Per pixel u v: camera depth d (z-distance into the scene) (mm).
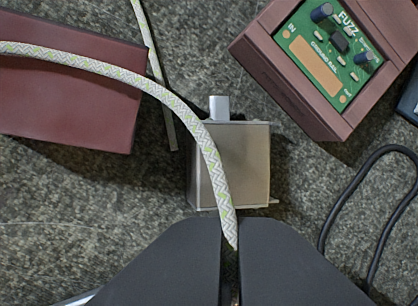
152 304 60
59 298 180
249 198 174
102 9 175
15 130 123
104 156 181
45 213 175
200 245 79
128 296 63
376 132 229
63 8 170
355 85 184
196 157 166
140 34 181
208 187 168
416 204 243
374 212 233
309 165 216
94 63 116
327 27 177
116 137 132
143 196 188
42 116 125
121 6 177
